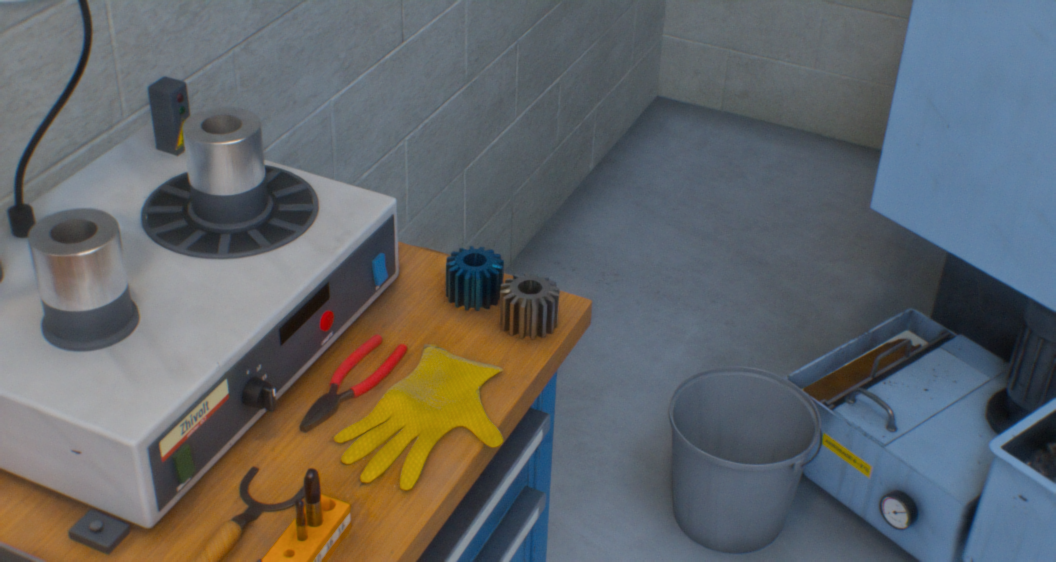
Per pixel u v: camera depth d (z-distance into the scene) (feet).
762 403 8.747
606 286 10.825
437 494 4.705
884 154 8.237
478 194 10.011
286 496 4.675
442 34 8.737
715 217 11.698
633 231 11.482
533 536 6.195
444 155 9.283
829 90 12.629
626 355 10.121
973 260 7.980
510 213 10.712
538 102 10.594
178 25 6.240
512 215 10.774
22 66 5.410
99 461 4.376
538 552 6.319
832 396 8.964
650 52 12.869
